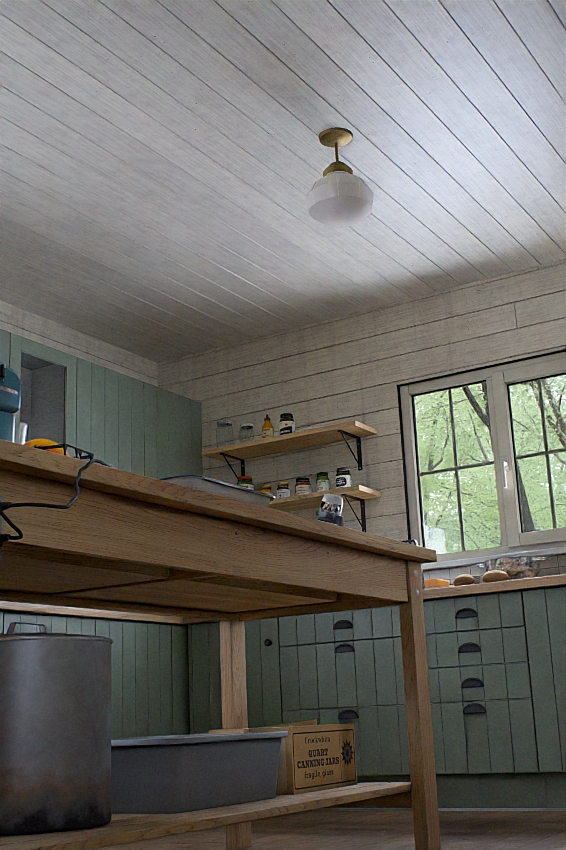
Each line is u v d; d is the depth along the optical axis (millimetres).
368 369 5703
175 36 3405
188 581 2782
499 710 4374
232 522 2559
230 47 3474
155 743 2508
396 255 5117
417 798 3165
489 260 5221
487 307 5410
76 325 5823
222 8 3282
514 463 5221
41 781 2164
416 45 3507
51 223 4632
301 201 4539
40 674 2217
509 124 4008
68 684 2243
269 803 2679
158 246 4905
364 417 5659
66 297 5438
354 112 3884
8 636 2221
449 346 5478
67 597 2952
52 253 4926
